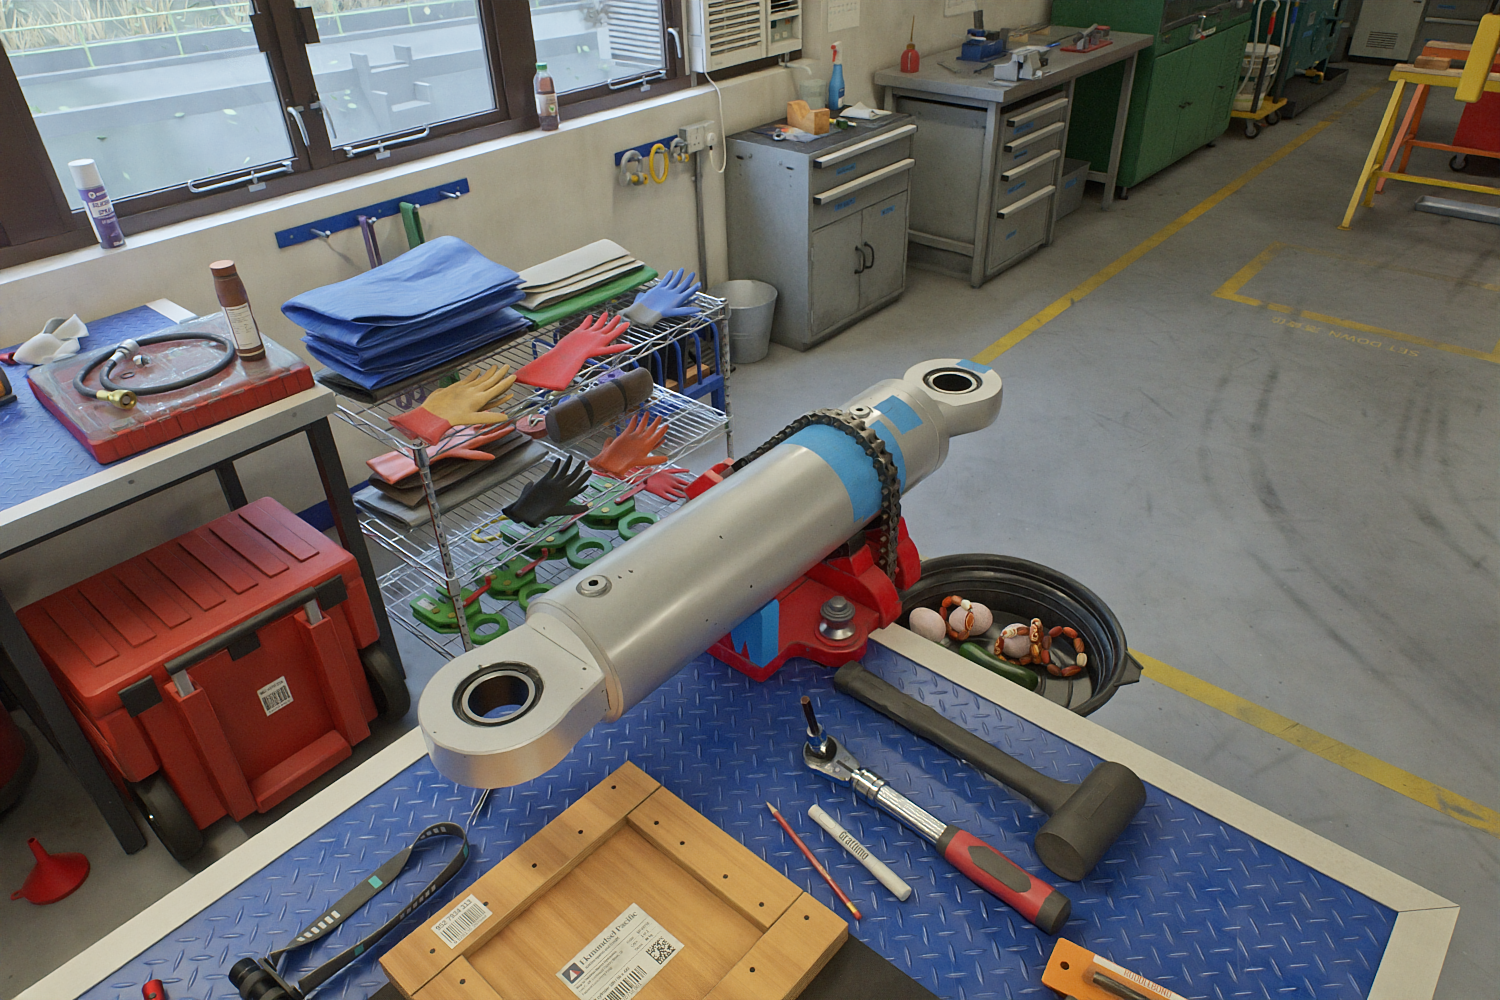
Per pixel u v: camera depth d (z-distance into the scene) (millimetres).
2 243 2343
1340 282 4594
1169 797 1119
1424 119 6927
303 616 2126
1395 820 2157
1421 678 2505
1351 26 8344
